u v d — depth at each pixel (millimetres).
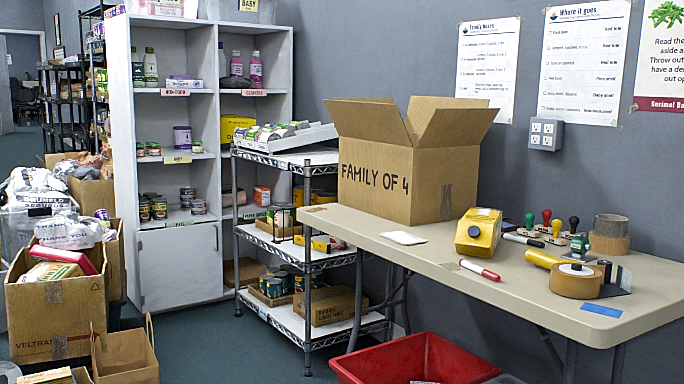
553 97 1808
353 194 2027
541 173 1875
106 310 1978
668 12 1496
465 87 2118
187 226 2902
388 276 2541
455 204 1898
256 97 3471
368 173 1941
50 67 7025
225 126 3070
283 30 3084
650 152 1571
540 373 1955
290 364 2476
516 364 2040
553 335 1896
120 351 2010
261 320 2923
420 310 2459
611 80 1643
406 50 2376
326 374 2398
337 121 2012
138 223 2777
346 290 2715
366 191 1961
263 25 2962
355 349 2629
